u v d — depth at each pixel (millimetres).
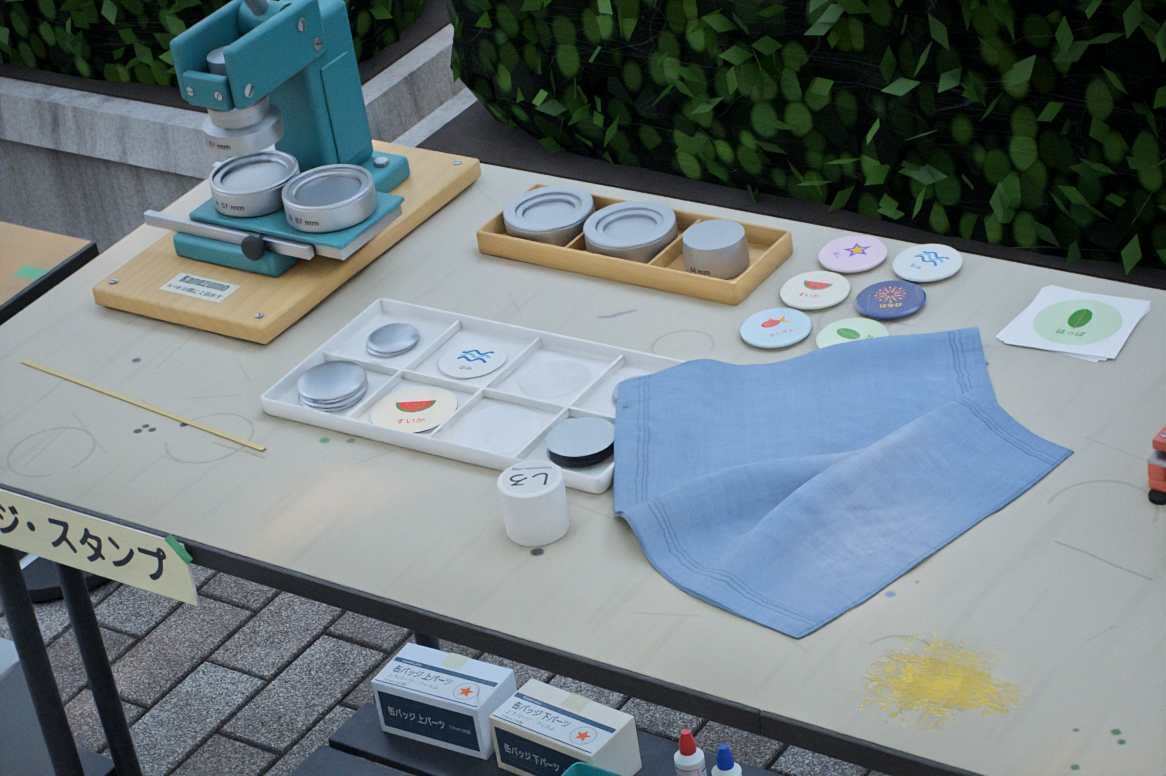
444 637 1940
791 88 2775
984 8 2581
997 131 2663
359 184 2329
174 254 2401
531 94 2981
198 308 2312
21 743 2717
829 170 2825
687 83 2848
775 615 1871
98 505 2117
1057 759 1709
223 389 2237
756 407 2093
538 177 2471
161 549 2078
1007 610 1842
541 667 1895
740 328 2187
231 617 3203
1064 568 1872
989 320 2155
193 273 2366
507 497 1966
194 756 2995
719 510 1964
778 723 1786
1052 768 1702
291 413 2174
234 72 2263
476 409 2148
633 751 2657
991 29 2595
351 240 2294
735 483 1967
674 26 2824
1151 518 1905
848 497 1945
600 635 1884
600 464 2057
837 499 1941
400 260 2378
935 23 2600
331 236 2299
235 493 2103
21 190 3506
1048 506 1935
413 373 2193
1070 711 1745
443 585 1961
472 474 2077
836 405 2079
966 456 1980
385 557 2001
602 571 1947
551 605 1922
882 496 1955
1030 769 1705
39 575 3292
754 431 2066
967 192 2719
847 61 2728
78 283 2431
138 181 3360
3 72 3461
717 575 1905
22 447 2207
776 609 1876
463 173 2455
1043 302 2162
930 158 2717
